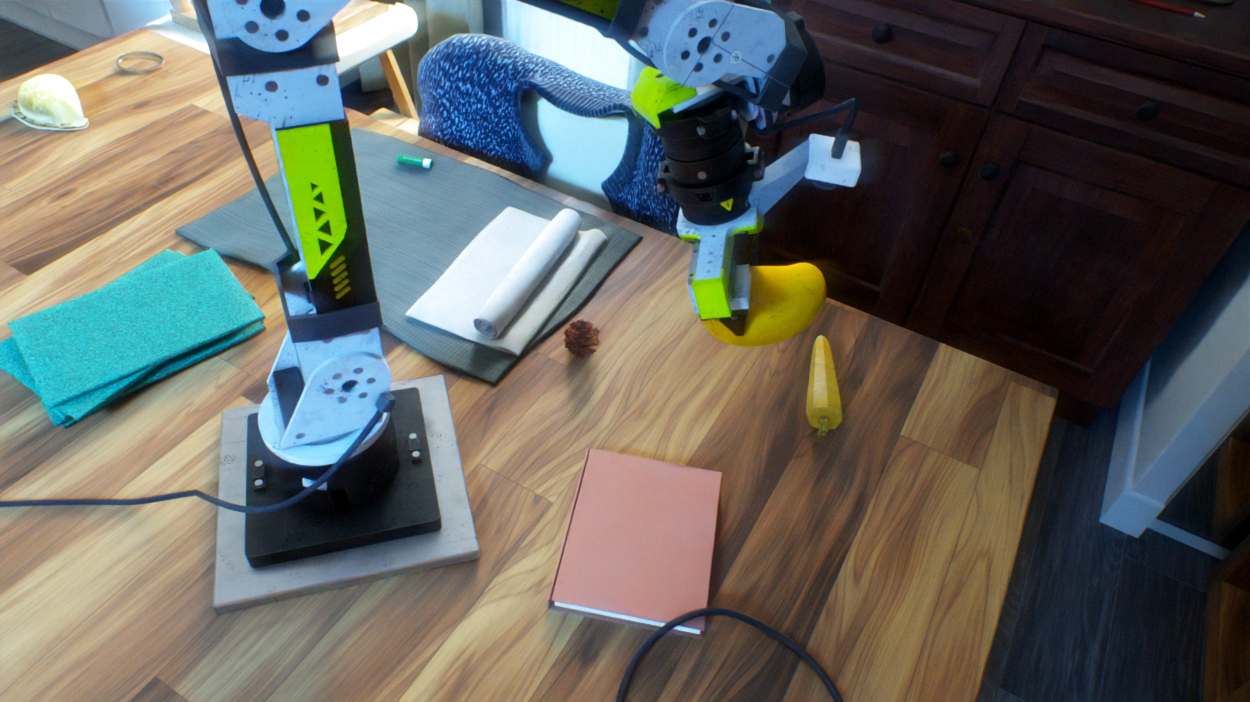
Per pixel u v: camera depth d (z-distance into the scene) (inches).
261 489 25.53
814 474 28.77
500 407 30.05
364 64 100.85
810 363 32.66
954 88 59.59
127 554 24.97
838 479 28.68
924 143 63.34
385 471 25.51
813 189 70.33
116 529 25.54
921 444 30.04
